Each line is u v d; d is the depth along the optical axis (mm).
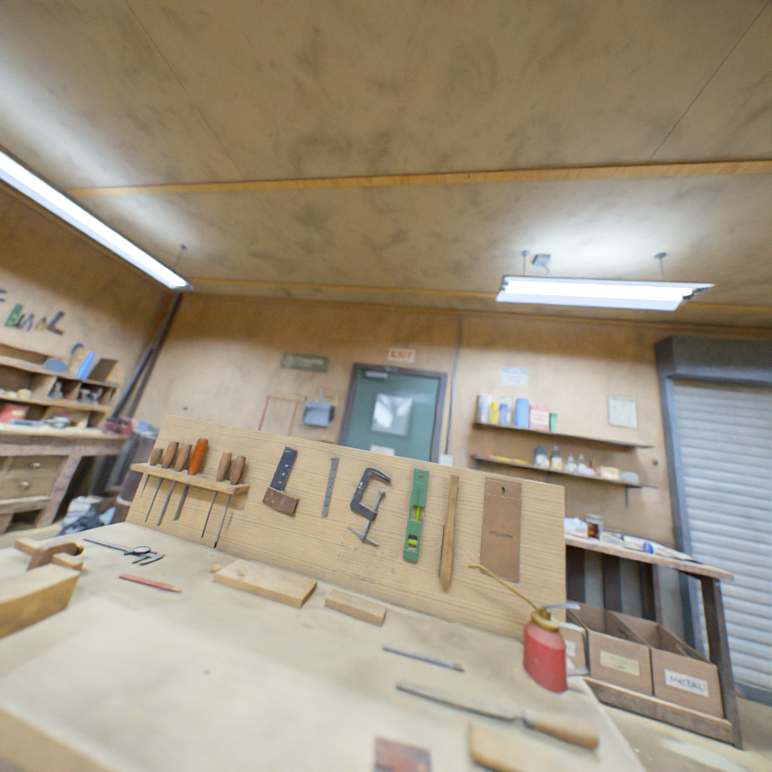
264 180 1867
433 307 3100
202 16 1148
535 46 1071
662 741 1389
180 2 1119
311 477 808
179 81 1389
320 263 2664
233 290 3539
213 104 1465
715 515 2133
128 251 2339
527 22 1017
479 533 694
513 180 1571
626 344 2664
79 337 2953
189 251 2848
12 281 2454
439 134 1420
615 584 2139
